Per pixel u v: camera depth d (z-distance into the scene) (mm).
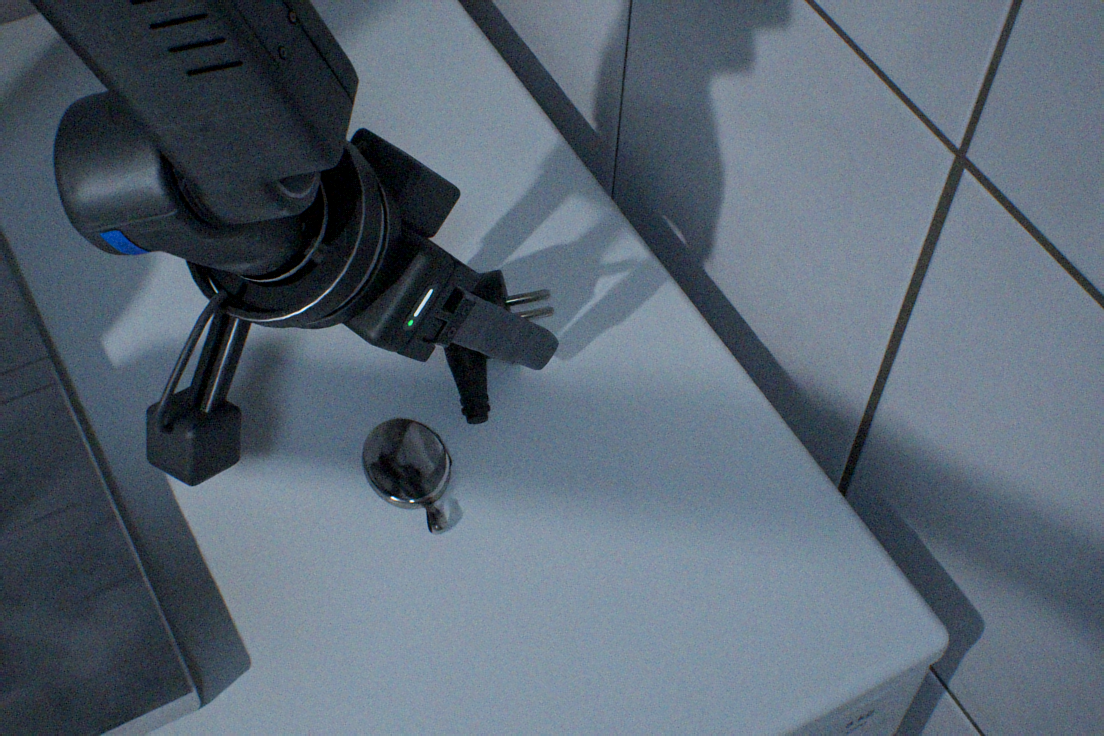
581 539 625
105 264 701
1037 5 462
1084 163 470
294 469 640
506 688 586
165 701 559
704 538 627
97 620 576
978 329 552
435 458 635
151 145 426
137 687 561
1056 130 475
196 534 620
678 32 664
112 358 670
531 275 706
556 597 609
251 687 582
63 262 700
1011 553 591
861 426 658
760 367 720
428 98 771
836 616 609
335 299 503
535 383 670
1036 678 611
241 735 571
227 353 516
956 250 545
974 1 486
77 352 671
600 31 733
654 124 719
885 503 663
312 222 497
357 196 498
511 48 841
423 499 624
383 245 517
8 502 604
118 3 372
